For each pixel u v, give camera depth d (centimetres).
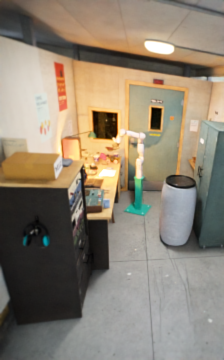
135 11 149.2
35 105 231.3
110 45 337.8
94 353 191.6
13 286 185.9
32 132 225.5
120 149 436.0
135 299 243.8
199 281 278.8
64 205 166.2
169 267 293.6
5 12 223.5
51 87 274.3
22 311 198.8
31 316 203.4
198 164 346.0
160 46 239.0
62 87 315.1
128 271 278.1
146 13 149.8
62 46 470.1
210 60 342.0
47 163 159.6
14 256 174.6
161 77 398.7
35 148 233.0
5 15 238.8
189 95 422.2
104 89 386.7
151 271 283.2
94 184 307.2
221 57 295.2
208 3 116.7
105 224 249.7
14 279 183.3
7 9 208.5
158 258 305.9
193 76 565.5
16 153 169.0
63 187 159.8
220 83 386.1
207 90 425.6
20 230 166.8
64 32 282.7
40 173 160.0
